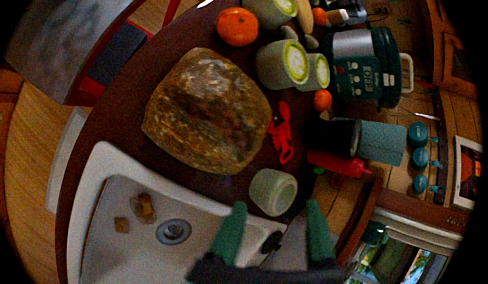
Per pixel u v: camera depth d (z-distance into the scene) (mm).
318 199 456
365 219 274
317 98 360
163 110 129
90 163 128
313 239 85
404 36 287
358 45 256
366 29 237
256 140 171
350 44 276
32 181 351
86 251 202
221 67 146
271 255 435
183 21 166
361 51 254
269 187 255
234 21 167
